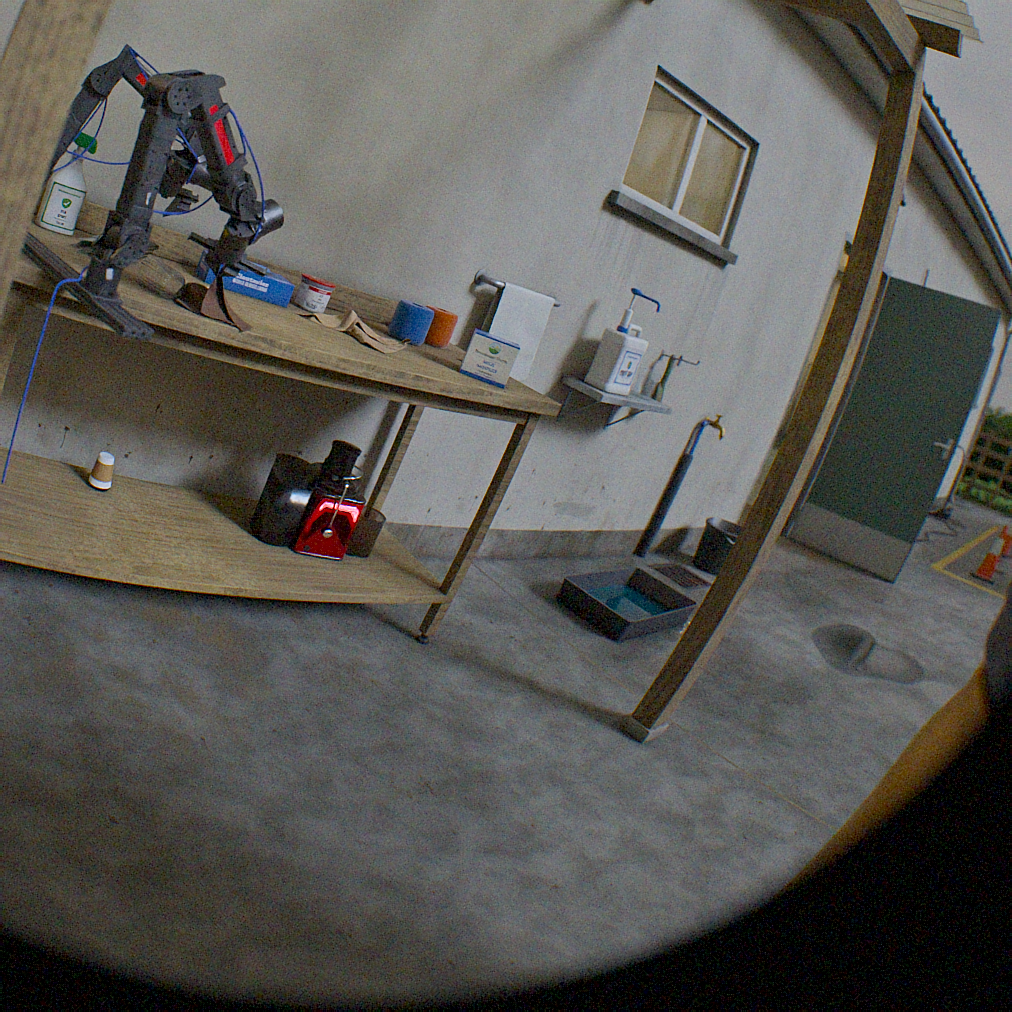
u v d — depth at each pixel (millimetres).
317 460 2434
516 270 2695
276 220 1495
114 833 879
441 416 2642
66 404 2025
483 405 1963
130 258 1270
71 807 904
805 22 3427
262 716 1429
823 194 3722
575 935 794
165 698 1372
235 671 1586
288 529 2019
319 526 2024
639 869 1020
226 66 2114
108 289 1260
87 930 608
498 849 1090
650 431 3246
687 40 2970
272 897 830
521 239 2684
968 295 5834
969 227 5144
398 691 1712
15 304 1381
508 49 2543
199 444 2233
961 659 2280
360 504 2059
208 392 2224
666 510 3374
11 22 1823
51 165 1568
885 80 3586
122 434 2115
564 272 2808
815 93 3547
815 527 4195
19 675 1229
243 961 642
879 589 3429
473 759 1448
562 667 2052
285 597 1765
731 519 3853
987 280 6253
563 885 967
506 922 839
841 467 4222
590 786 1378
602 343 2845
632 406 2778
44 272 1368
